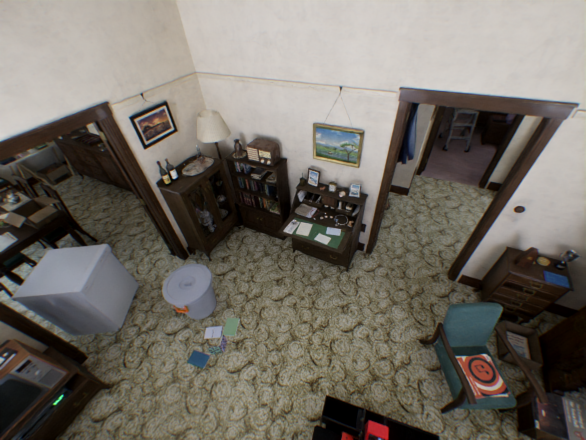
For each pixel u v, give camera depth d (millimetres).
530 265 2450
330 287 3366
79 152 4782
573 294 2740
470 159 5363
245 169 3496
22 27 1760
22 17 1747
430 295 3216
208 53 2841
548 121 1935
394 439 2039
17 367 1878
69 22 1962
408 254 3686
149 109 2655
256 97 2926
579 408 2051
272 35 2421
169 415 2460
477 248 2902
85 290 2538
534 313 2675
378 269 3529
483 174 4968
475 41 1834
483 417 2335
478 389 2173
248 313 3162
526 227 2510
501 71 1874
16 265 3359
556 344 2438
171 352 2876
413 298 3198
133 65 2445
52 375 2112
